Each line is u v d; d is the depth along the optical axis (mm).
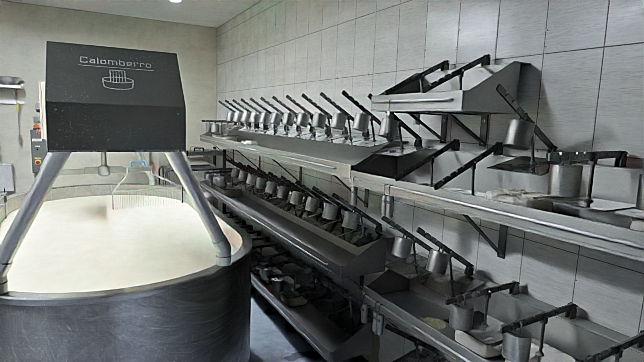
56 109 1675
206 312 2169
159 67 1976
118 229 3315
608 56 1550
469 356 1664
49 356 1820
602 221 1513
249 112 4317
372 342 2815
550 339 1702
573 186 1296
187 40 5895
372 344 2817
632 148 1493
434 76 2222
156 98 1875
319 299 3159
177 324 2043
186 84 5974
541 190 1717
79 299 1804
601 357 1295
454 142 2150
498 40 1966
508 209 1487
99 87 1787
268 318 3599
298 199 3279
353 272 2554
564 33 1692
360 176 2289
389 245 2743
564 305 1637
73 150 1724
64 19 5171
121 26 5481
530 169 1588
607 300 1584
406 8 2516
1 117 5007
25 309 1783
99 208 3998
